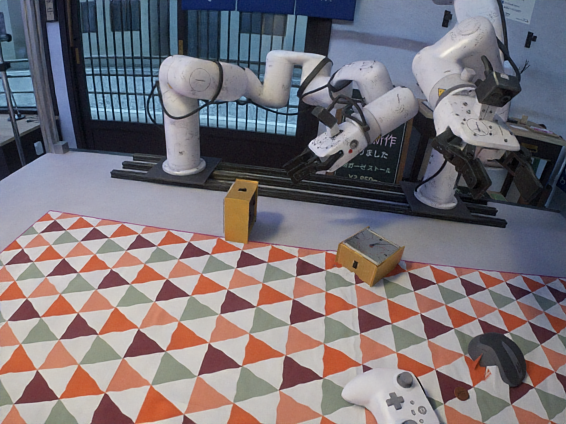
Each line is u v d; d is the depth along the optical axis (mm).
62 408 347
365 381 389
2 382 356
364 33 1895
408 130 1858
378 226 789
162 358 437
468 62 463
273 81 914
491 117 393
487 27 421
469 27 435
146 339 461
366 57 1969
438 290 603
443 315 547
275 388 416
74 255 601
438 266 668
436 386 423
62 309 485
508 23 1710
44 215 707
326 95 825
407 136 1869
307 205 849
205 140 2477
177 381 410
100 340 447
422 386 389
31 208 727
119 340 453
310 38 2006
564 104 1887
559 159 2089
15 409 331
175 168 889
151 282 565
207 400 391
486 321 536
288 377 432
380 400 367
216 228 728
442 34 1824
